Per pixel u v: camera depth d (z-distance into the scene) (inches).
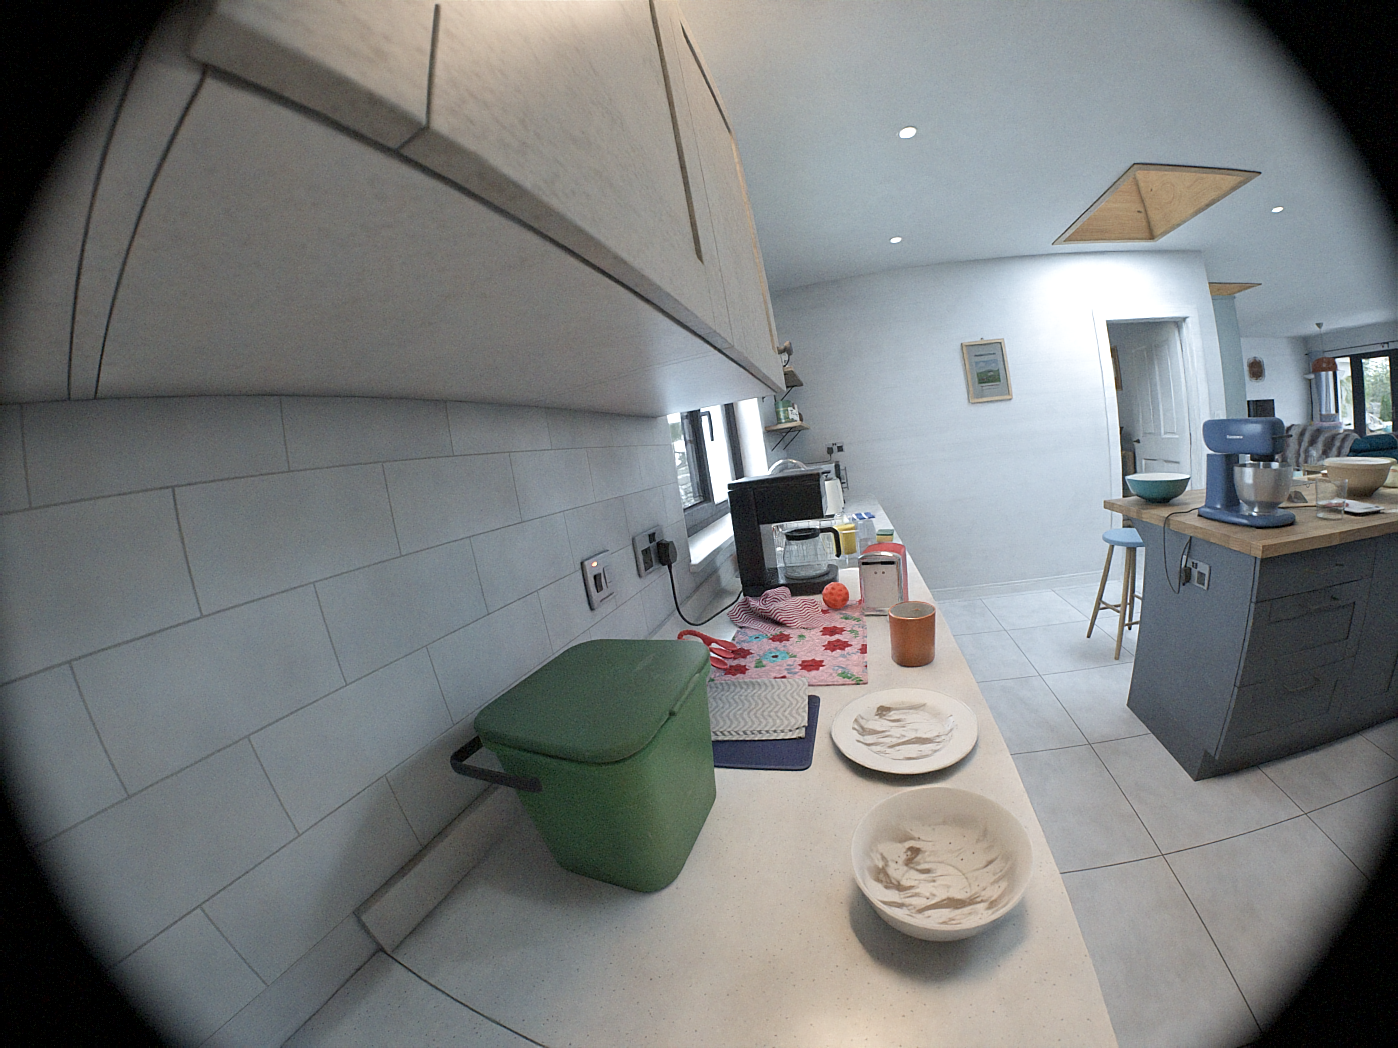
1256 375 185.34
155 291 4.06
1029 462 109.76
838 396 123.33
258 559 10.22
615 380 22.40
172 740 6.76
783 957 10.57
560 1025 8.56
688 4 28.41
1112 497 102.41
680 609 41.59
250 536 10.03
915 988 8.49
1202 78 24.97
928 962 9.20
